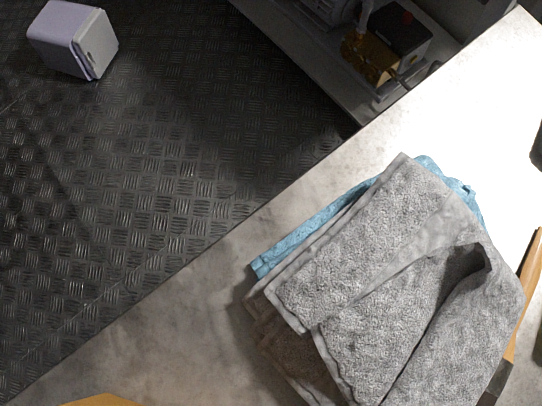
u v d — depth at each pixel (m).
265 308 0.350
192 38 1.580
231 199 1.376
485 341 0.318
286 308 0.331
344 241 0.333
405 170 0.343
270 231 0.396
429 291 0.316
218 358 0.359
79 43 1.294
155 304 0.373
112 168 1.407
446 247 0.307
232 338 0.365
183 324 0.368
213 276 0.382
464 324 0.315
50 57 1.410
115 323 0.367
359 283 0.321
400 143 0.426
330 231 0.344
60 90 1.509
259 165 1.413
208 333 0.366
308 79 1.522
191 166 1.410
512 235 0.395
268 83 1.514
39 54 1.417
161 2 1.645
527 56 0.470
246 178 1.399
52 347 1.210
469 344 0.317
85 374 0.350
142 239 1.331
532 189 0.412
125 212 1.358
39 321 1.235
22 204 1.362
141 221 1.349
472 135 0.431
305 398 0.328
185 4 1.639
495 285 0.306
